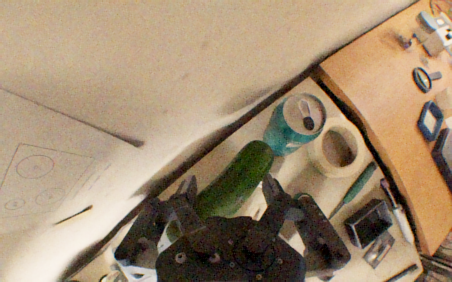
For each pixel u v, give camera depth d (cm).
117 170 16.0
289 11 9.8
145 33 6.2
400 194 22.6
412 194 20.3
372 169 22.1
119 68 7.1
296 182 25.6
